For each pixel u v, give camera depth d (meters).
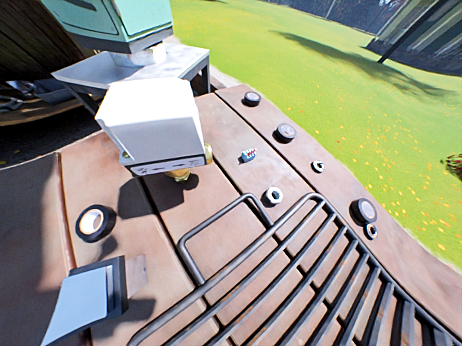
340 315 0.146
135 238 0.165
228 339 0.131
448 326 0.155
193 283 0.157
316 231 0.199
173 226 0.178
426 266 0.188
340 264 0.170
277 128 0.282
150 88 0.091
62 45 0.861
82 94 0.347
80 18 0.217
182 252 0.151
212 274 0.157
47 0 0.211
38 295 0.120
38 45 0.815
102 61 0.339
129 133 0.079
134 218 0.176
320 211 0.217
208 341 0.123
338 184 0.250
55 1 0.208
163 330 0.123
